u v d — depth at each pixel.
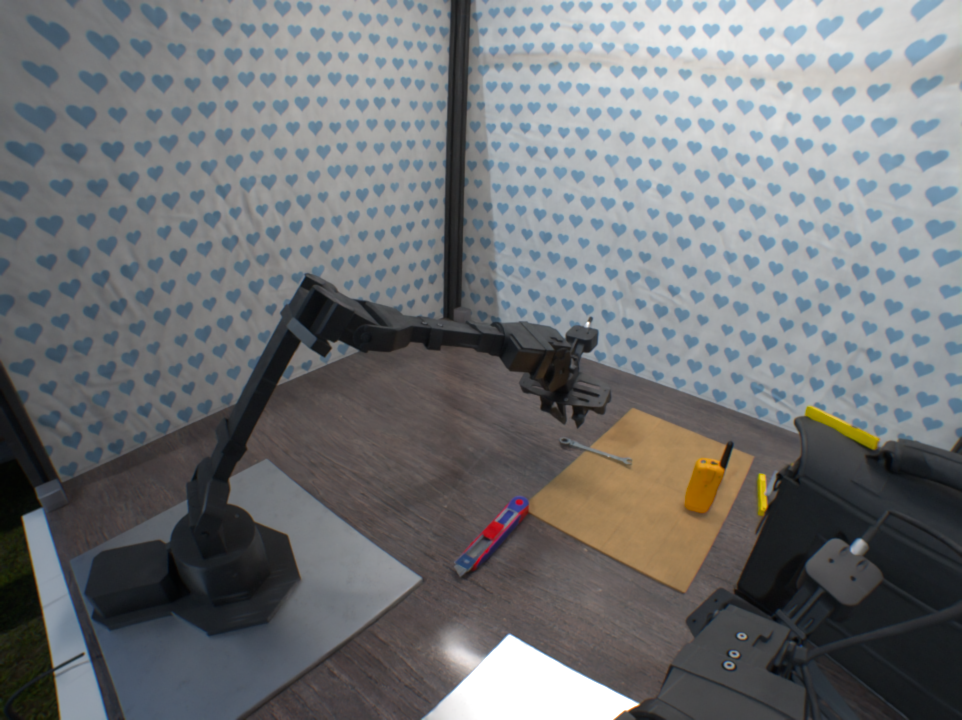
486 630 0.569
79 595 0.527
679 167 0.971
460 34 1.129
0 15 0.520
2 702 0.964
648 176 1.024
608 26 0.929
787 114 0.772
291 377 1.133
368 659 0.517
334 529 0.702
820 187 0.784
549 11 0.996
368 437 0.942
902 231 0.709
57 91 0.566
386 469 0.858
